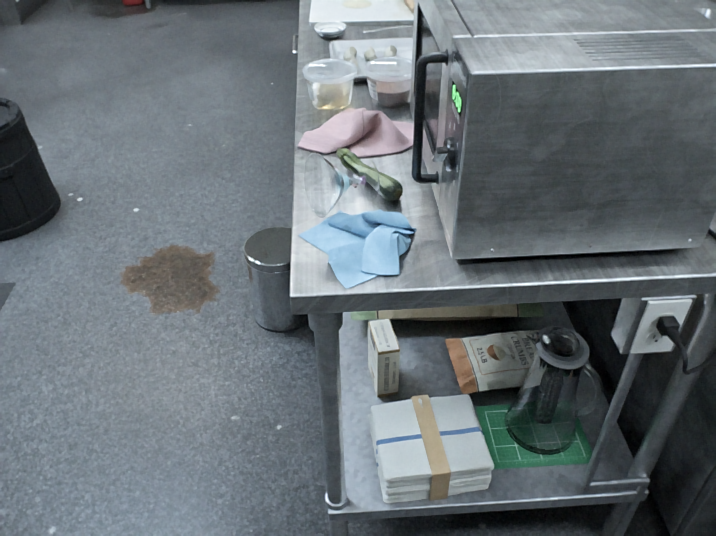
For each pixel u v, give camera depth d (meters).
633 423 1.553
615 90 0.798
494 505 1.364
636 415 1.535
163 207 2.734
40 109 3.521
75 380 1.981
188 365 2.025
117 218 2.674
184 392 1.939
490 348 1.620
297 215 1.085
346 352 1.706
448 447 1.352
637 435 1.535
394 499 1.355
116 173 2.964
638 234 0.947
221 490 1.678
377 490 1.385
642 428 1.508
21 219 2.562
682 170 0.880
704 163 0.874
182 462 1.746
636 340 1.017
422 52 1.226
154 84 3.762
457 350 1.649
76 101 3.595
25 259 2.465
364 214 1.025
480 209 0.901
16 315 2.217
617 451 1.453
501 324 1.780
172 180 2.907
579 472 1.412
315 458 1.751
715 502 1.277
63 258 2.466
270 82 3.758
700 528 1.342
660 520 1.594
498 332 1.756
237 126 3.319
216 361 2.036
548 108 0.808
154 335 2.131
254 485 1.689
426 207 1.098
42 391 1.948
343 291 0.930
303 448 1.777
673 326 0.963
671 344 1.028
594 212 0.917
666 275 0.948
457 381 1.622
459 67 0.834
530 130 0.827
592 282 0.942
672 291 0.964
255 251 2.004
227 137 3.225
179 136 3.242
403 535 1.575
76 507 1.644
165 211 2.710
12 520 1.617
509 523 1.595
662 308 0.974
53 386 1.963
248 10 4.828
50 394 1.939
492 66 0.785
